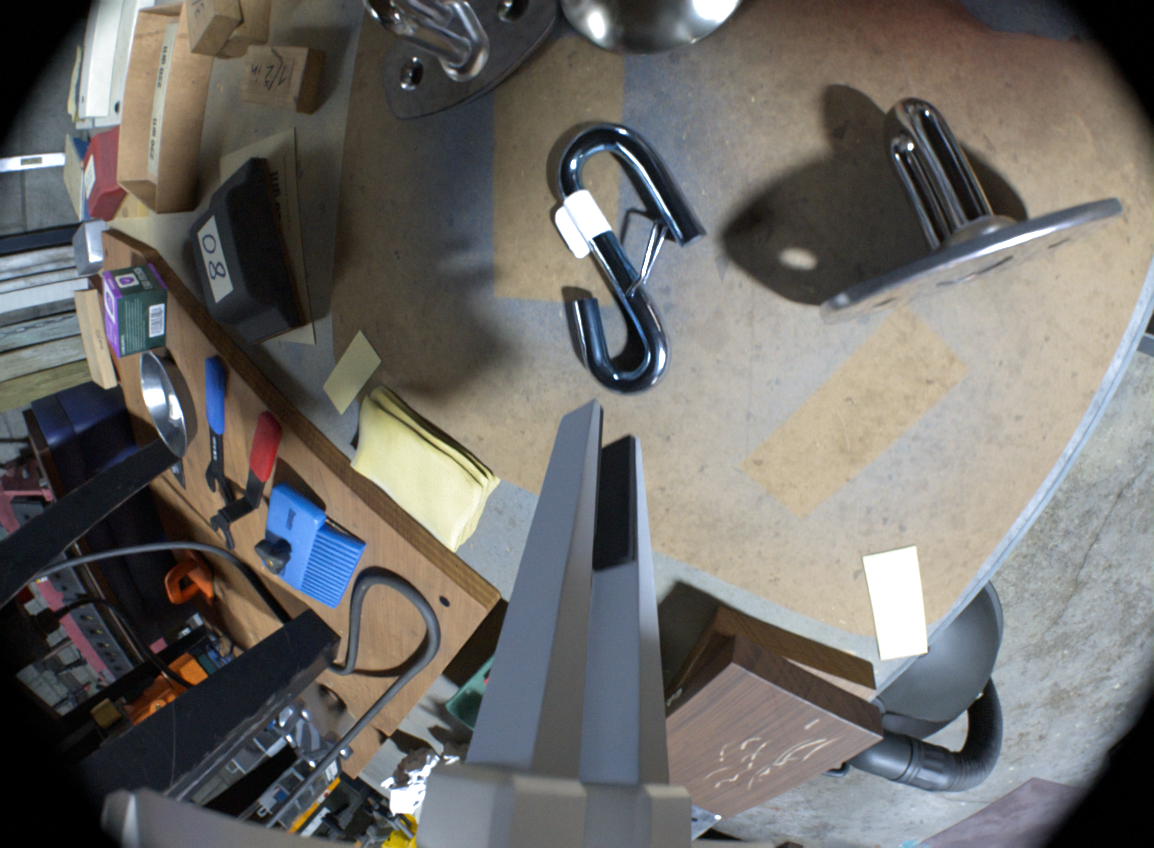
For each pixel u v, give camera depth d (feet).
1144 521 2.294
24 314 2.857
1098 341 0.365
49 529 0.918
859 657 0.634
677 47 0.450
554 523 0.241
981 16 0.290
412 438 0.790
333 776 1.986
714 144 0.486
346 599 1.113
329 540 0.956
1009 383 0.432
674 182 0.489
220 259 0.757
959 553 0.518
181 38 0.657
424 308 0.738
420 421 0.812
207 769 0.834
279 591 1.333
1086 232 0.275
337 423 0.950
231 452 1.125
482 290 0.681
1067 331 0.381
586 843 0.164
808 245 0.485
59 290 2.975
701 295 0.555
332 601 1.096
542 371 0.687
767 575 0.651
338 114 0.678
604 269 0.558
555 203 0.588
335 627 1.224
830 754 0.574
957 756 1.436
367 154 0.680
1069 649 2.859
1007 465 0.459
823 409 0.540
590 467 0.267
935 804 4.048
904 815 4.307
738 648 0.611
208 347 1.001
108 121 0.972
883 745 1.485
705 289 0.551
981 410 0.456
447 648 0.981
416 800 1.364
